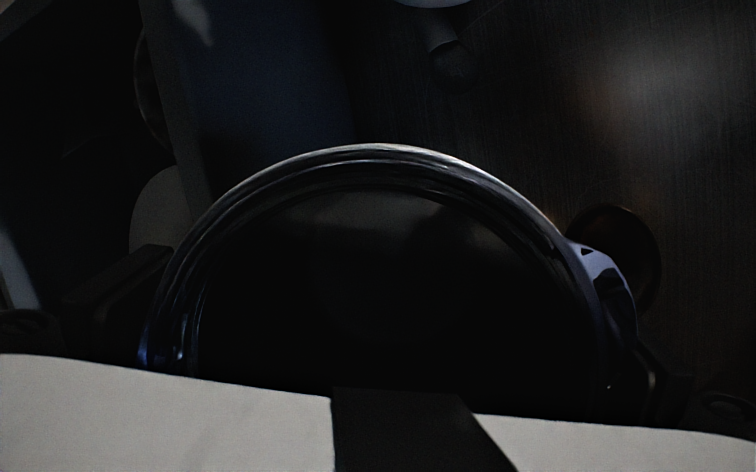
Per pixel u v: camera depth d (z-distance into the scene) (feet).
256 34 0.862
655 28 0.763
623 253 0.900
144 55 1.055
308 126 0.966
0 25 0.922
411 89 1.015
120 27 1.096
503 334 0.588
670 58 0.766
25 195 1.318
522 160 0.949
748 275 0.801
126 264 0.352
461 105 0.975
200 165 0.718
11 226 1.296
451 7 0.922
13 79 1.251
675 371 0.287
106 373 0.193
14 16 0.881
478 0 0.893
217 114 0.792
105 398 0.172
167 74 0.698
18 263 1.312
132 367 0.336
